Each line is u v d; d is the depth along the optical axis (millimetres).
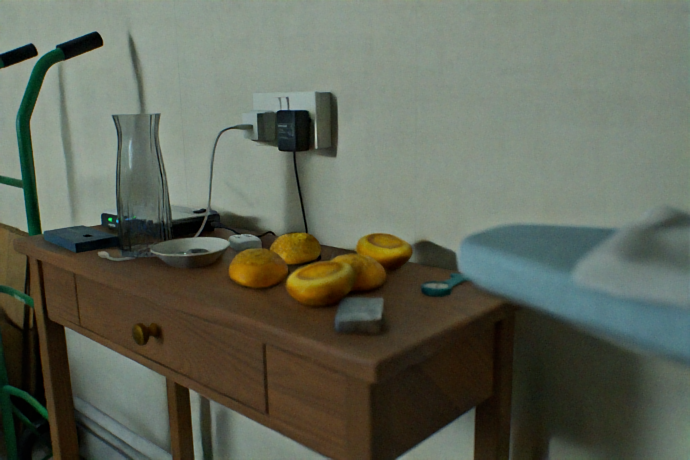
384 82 912
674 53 656
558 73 741
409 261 935
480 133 823
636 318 350
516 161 795
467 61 818
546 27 742
